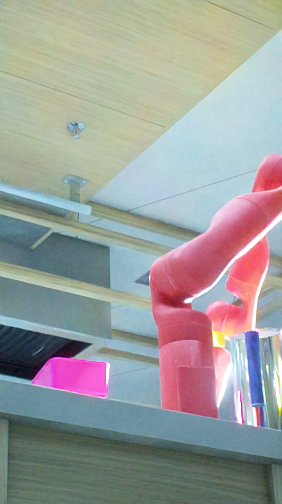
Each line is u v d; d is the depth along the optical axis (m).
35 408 1.486
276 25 3.215
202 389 1.699
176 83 3.456
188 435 1.614
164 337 1.758
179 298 1.822
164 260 1.821
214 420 1.654
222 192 4.290
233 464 1.682
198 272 1.784
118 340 5.500
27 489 1.464
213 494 1.636
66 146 3.761
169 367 1.726
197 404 1.684
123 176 4.157
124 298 4.198
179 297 1.819
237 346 1.982
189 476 1.625
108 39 3.248
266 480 1.705
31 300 4.320
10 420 1.487
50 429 1.527
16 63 3.337
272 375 1.937
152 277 1.831
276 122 3.863
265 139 3.959
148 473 1.586
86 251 4.587
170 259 1.807
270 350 1.961
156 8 3.130
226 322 2.163
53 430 1.527
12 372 4.792
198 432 1.627
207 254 1.816
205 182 4.217
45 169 3.891
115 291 4.188
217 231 1.872
